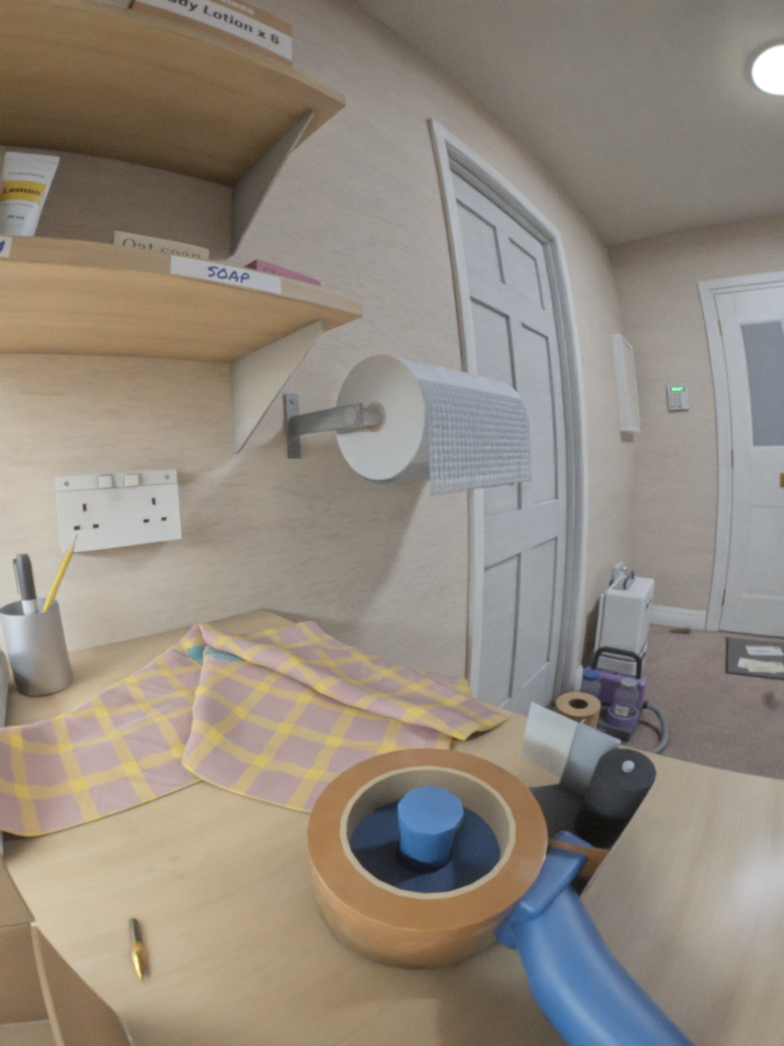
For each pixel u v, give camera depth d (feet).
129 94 1.059
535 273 4.697
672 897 0.316
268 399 1.631
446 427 1.705
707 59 1.907
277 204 2.005
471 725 0.894
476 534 3.125
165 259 0.911
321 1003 0.281
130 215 1.523
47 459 1.390
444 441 1.753
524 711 4.555
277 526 2.059
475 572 3.134
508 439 2.063
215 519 1.850
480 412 1.892
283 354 1.531
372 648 2.494
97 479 1.422
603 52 2.467
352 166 2.354
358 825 0.539
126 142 1.332
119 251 0.836
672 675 5.012
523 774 0.733
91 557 1.501
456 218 3.037
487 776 0.545
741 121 2.551
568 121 3.795
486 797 0.519
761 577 5.284
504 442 2.035
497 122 3.948
